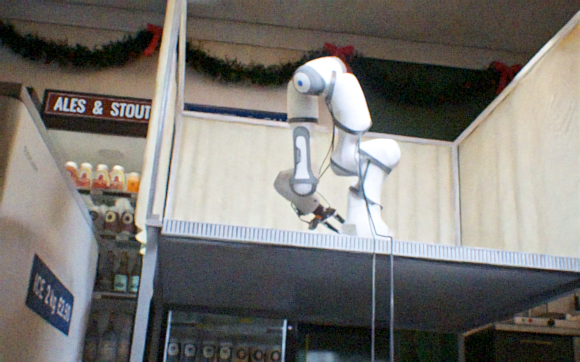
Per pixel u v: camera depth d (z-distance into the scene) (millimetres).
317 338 3673
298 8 4559
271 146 3620
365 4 4480
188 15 4698
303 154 2465
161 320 3194
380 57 4878
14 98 1286
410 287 2636
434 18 4587
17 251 1354
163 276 2675
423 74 4887
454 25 4650
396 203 3621
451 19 4587
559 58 2792
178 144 3508
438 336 4116
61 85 4523
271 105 4656
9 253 1304
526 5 4404
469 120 4799
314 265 2390
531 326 3649
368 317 3286
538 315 3895
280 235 2055
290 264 2394
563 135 2688
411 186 3669
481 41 4814
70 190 1770
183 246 2242
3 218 1249
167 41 2384
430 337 4138
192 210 3430
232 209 3465
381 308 3059
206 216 3431
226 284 2754
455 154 3748
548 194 2742
